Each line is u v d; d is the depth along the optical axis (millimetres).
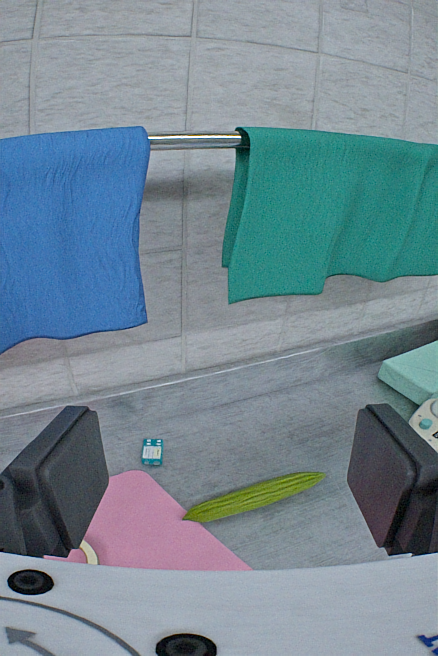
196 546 453
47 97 331
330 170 404
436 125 531
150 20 305
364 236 508
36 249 336
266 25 347
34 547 69
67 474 85
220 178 470
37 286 363
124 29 304
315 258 463
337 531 477
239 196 423
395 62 432
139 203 352
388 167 441
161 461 575
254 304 618
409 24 389
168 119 397
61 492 80
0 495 65
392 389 746
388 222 500
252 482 557
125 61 333
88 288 390
